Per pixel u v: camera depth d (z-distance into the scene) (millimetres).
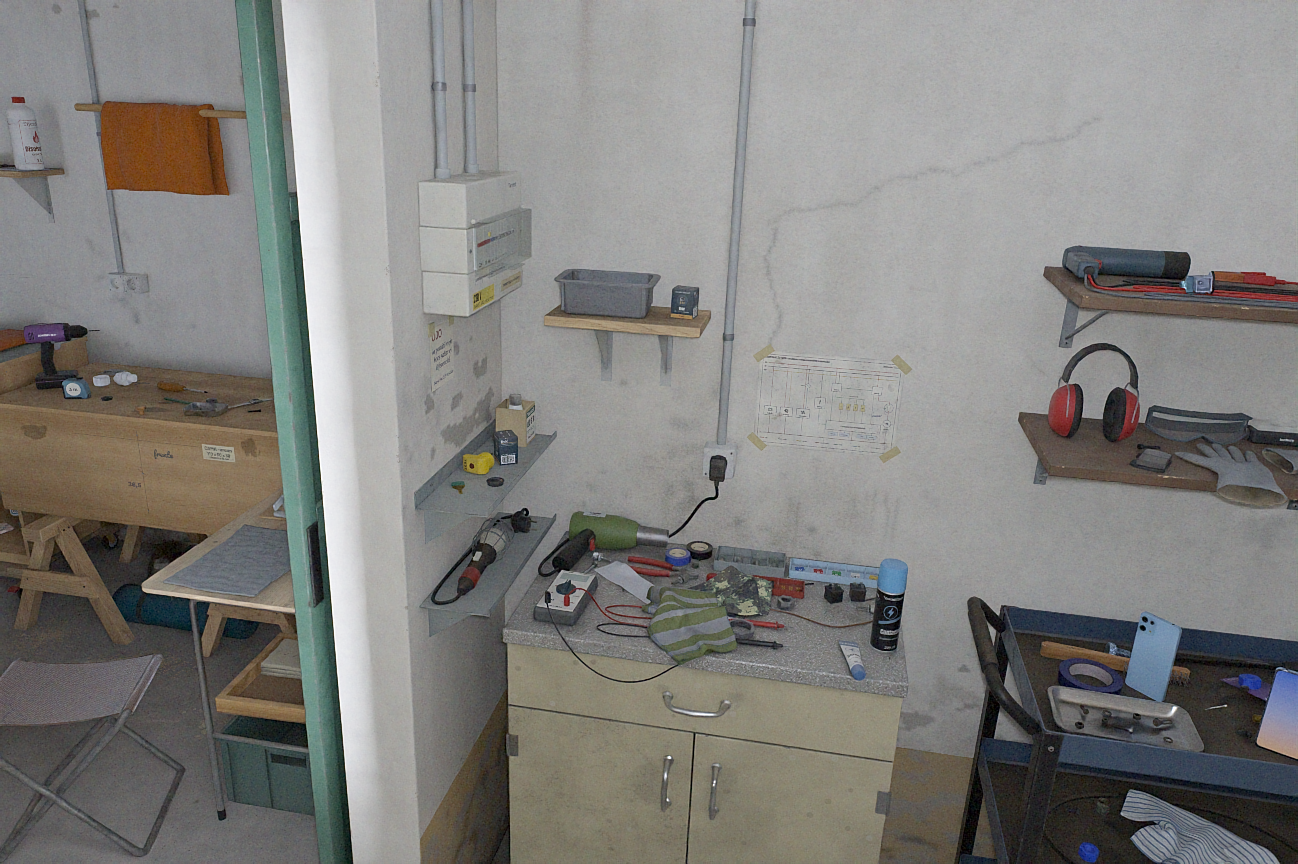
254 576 2283
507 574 1896
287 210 1521
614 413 2079
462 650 2027
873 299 1898
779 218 1881
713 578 1940
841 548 2082
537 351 2065
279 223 1502
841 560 2091
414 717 1797
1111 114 1715
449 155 1703
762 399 2005
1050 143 1749
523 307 2039
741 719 1762
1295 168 1689
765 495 2075
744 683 1736
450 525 1744
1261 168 1699
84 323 3657
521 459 1945
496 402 2089
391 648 1748
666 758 1815
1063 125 1735
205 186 3280
